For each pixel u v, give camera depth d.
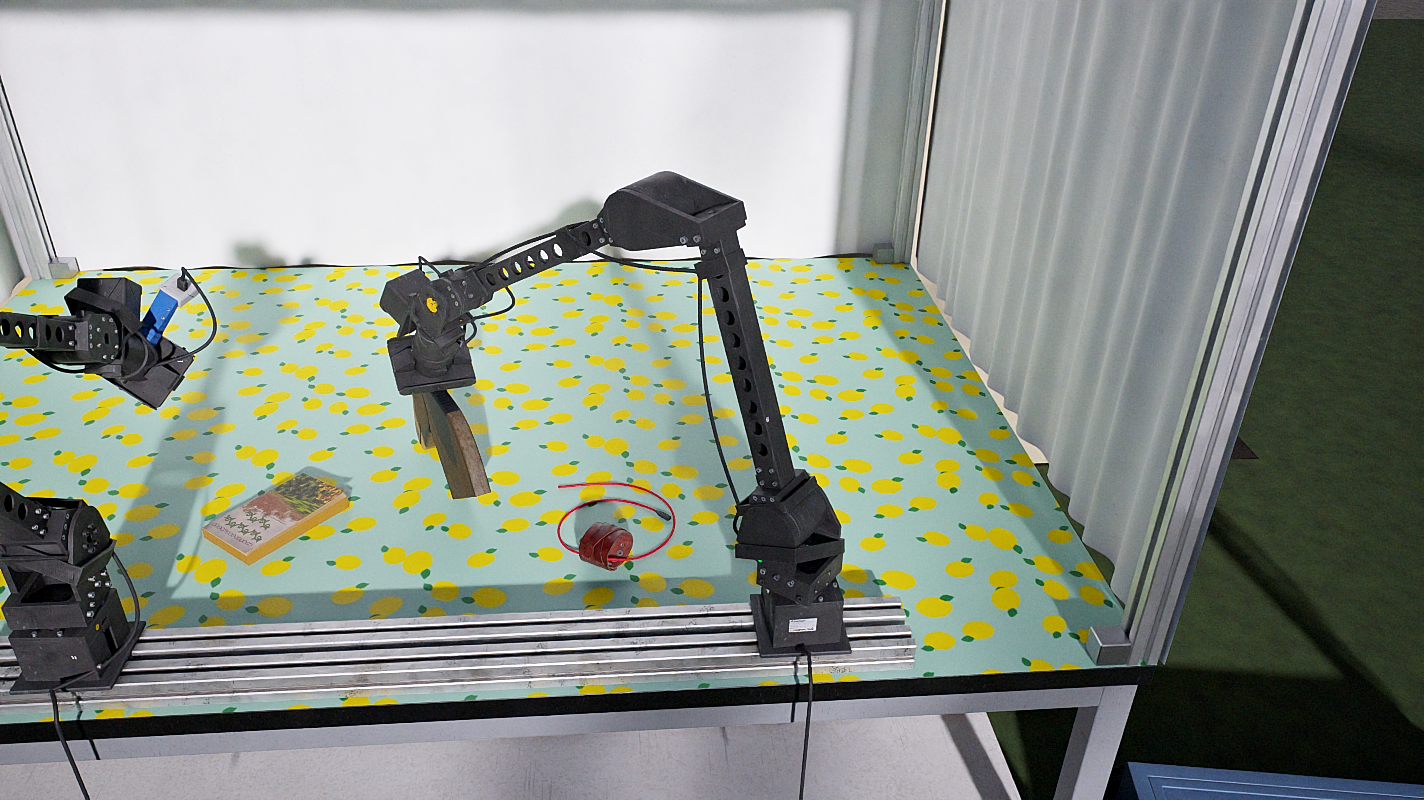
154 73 2.129
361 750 1.870
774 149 2.314
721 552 1.527
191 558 1.495
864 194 2.403
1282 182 1.024
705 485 1.668
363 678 1.263
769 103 2.266
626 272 2.359
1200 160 1.243
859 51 2.232
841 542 1.291
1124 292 1.428
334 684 1.274
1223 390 1.153
